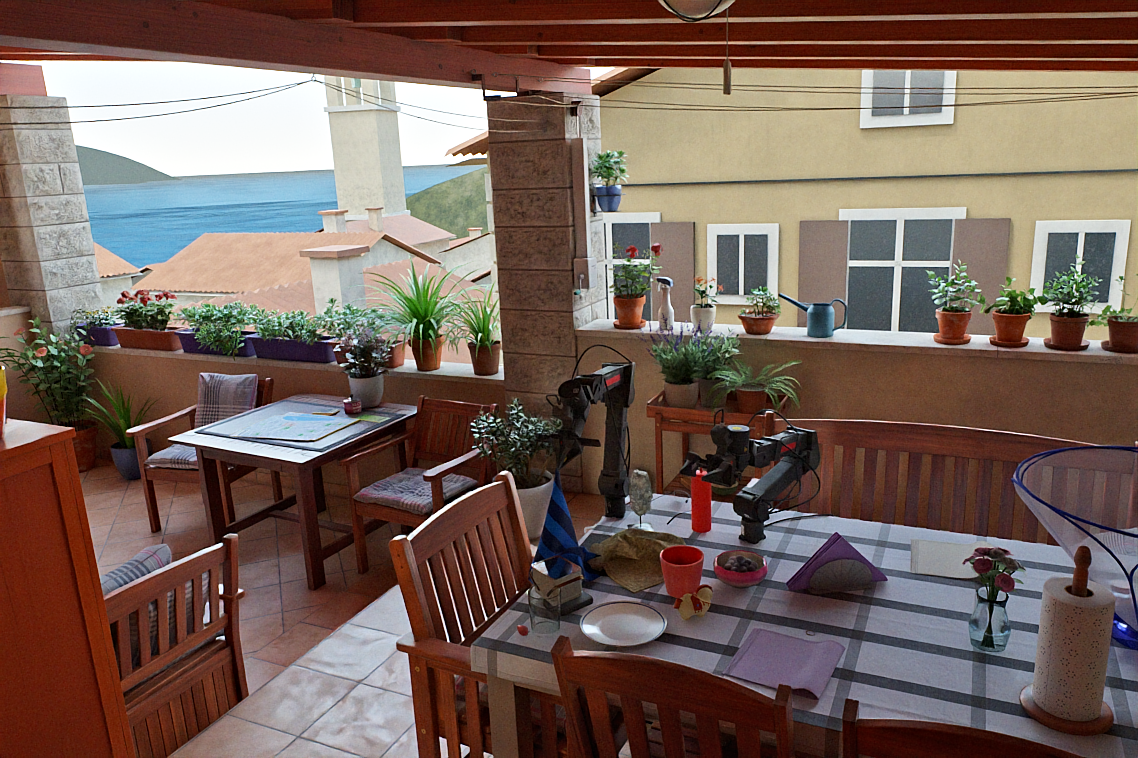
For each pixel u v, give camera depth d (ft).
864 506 9.713
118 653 8.810
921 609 6.427
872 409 13.125
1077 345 11.945
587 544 7.739
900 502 13.296
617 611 6.537
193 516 17.814
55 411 20.208
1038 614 6.288
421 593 7.207
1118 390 11.666
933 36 8.429
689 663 5.880
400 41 10.286
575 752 6.008
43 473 6.274
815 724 5.200
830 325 13.325
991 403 12.387
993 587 5.806
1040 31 8.050
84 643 6.665
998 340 12.400
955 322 12.466
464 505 7.898
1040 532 12.538
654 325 14.892
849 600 6.597
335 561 15.500
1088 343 12.030
